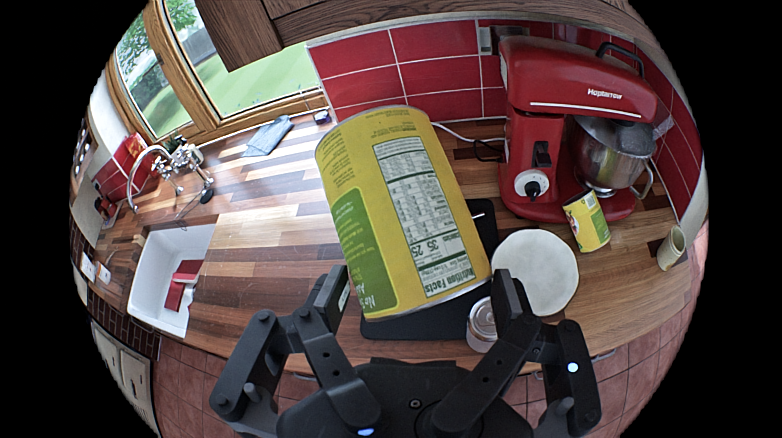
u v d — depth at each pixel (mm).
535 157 485
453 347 470
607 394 862
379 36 613
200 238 1007
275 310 588
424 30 593
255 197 819
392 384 87
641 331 356
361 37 616
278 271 646
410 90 739
